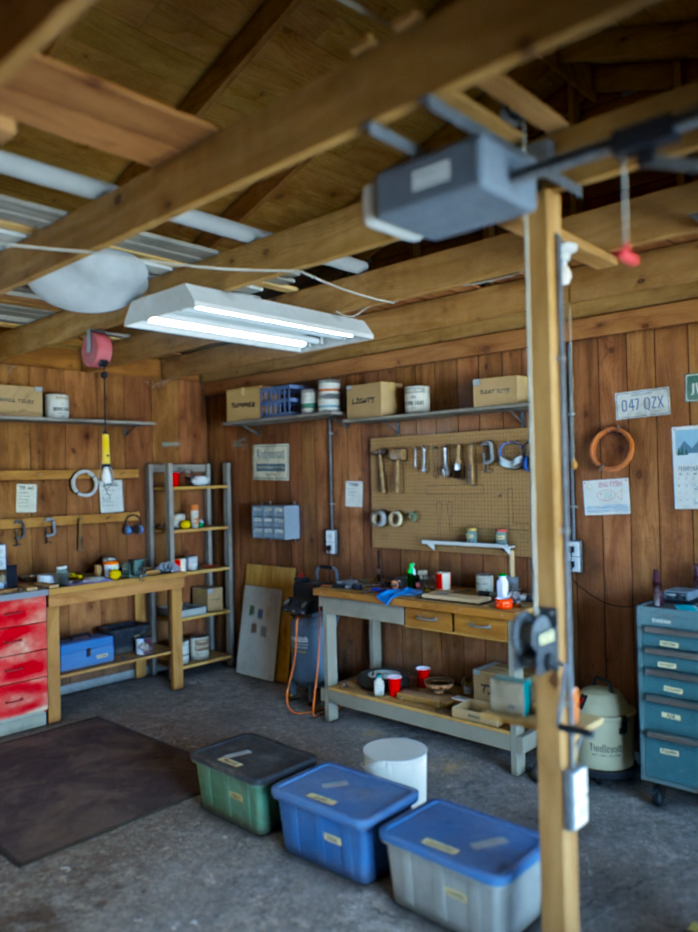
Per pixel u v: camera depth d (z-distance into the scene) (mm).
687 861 3095
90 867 3158
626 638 4166
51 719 5079
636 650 4128
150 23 3303
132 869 3134
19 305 4458
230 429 6582
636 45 3709
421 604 4369
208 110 3896
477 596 4367
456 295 4412
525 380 4433
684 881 2946
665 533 4015
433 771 4096
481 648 4819
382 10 3563
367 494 5482
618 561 4194
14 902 2907
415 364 5145
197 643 6358
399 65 1802
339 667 5693
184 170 2416
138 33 3336
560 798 2320
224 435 6642
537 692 2371
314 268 5785
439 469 5002
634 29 3716
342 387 5646
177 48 3469
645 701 3615
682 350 3946
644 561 4094
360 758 4310
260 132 2156
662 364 4017
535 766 4029
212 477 6767
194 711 5258
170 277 3799
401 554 5267
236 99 3872
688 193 2788
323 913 2786
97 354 4264
